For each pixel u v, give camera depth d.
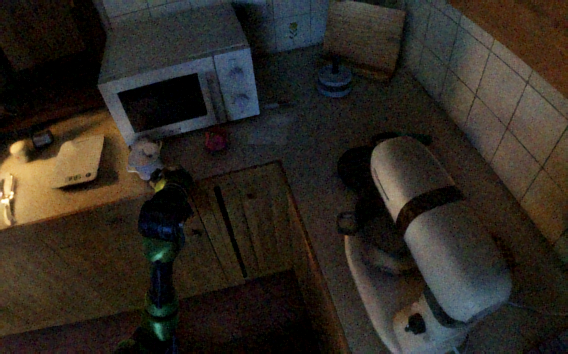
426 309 0.580
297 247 1.372
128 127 1.130
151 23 1.220
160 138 1.220
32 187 1.127
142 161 1.048
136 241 1.259
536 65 0.445
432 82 1.216
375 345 0.735
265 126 1.212
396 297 0.758
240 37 1.082
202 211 1.227
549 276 0.779
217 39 1.088
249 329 1.667
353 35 1.343
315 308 1.275
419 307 0.609
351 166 1.044
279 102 1.266
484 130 1.007
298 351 1.581
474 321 0.536
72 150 1.199
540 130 0.789
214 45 1.064
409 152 0.643
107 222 1.148
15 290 1.308
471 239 0.516
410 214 0.576
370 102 1.250
